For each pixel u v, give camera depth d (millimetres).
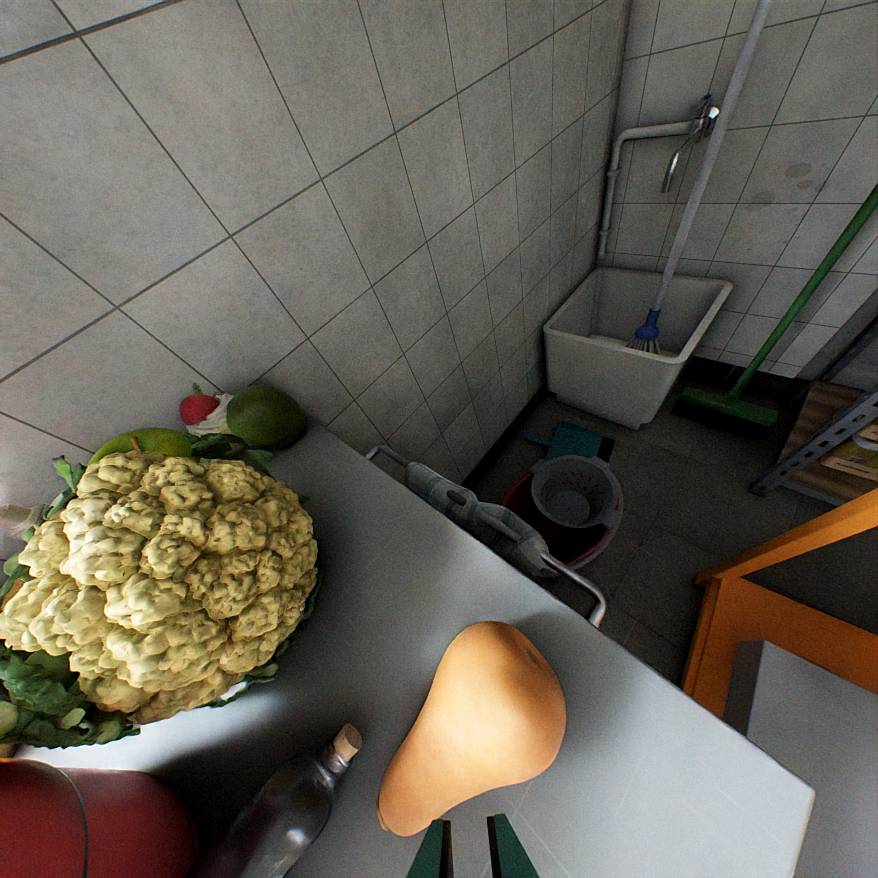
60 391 325
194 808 196
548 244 874
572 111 707
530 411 1335
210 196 343
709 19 649
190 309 373
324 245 450
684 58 704
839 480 818
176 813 175
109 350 338
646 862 141
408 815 147
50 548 150
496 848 76
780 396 1099
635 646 841
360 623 231
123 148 288
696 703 164
